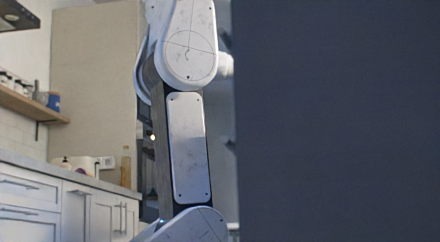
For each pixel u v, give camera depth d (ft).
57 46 12.943
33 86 12.084
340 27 2.101
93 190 9.716
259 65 2.133
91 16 12.931
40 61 12.507
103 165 11.970
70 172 8.799
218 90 23.809
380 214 1.936
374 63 2.048
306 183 2.007
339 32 2.098
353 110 2.028
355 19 2.096
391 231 1.918
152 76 4.942
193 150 4.784
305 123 2.053
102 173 12.087
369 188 1.961
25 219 7.598
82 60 12.742
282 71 2.110
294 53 2.115
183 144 4.760
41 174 8.088
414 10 2.060
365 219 1.943
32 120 11.941
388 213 1.932
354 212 1.955
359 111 2.023
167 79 4.697
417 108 1.986
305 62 2.100
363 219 1.944
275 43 2.138
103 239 10.028
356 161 1.989
